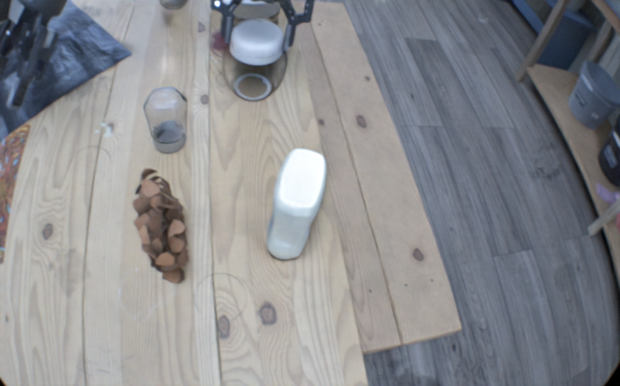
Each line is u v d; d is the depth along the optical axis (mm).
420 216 907
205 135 563
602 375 1111
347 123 1028
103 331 393
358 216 883
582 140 1688
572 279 1380
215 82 623
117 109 565
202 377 388
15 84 366
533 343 1209
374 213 893
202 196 510
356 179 937
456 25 2230
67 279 416
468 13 2356
